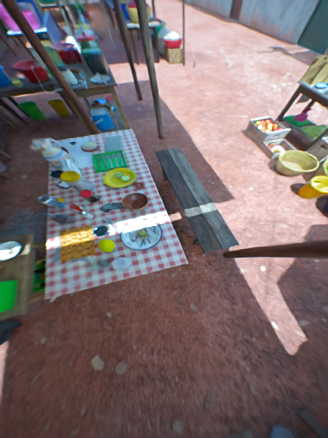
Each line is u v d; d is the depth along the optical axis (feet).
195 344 3.715
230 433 3.028
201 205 4.075
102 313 4.057
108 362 3.577
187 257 4.748
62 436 3.041
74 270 2.405
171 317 3.995
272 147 7.026
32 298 2.489
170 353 3.643
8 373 3.507
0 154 6.671
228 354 3.622
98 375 3.472
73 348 3.713
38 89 7.131
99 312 4.068
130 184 3.257
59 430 3.080
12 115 8.950
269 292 4.246
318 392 3.295
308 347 3.655
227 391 3.320
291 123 6.895
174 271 4.550
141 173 3.409
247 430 3.026
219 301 4.155
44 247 3.105
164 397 3.289
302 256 1.777
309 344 3.685
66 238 2.629
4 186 6.273
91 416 3.167
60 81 4.663
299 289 4.268
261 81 10.704
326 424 3.077
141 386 3.378
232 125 8.172
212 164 6.749
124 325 3.923
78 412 3.196
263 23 16.206
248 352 3.635
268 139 6.847
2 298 2.078
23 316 4.049
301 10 13.037
